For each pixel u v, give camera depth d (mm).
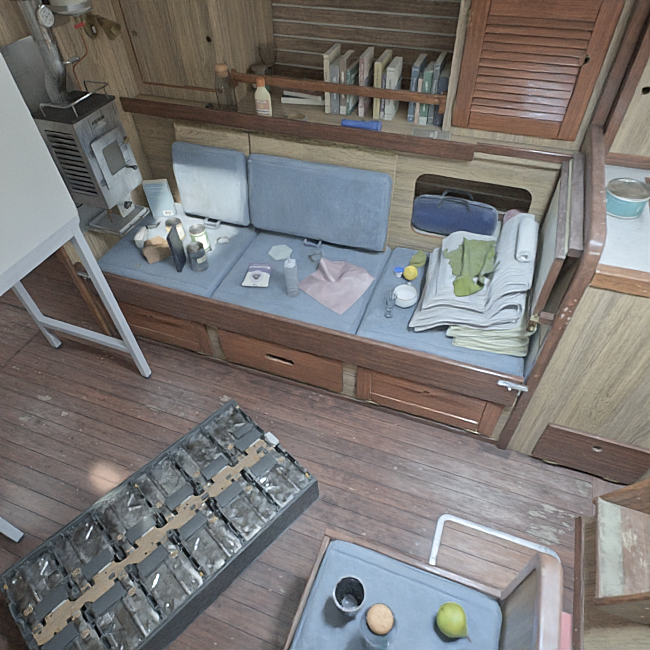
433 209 2113
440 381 1769
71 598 1485
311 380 2098
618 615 1314
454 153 1765
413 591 1157
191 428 2059
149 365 2307
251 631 1536
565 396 1611
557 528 1725
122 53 2093
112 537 1619
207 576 1512
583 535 1673
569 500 1793
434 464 1910
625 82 1454
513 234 1674
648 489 1373
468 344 1733
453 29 1999
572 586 1595
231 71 2025
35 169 1422
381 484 1860
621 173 1593
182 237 2239
